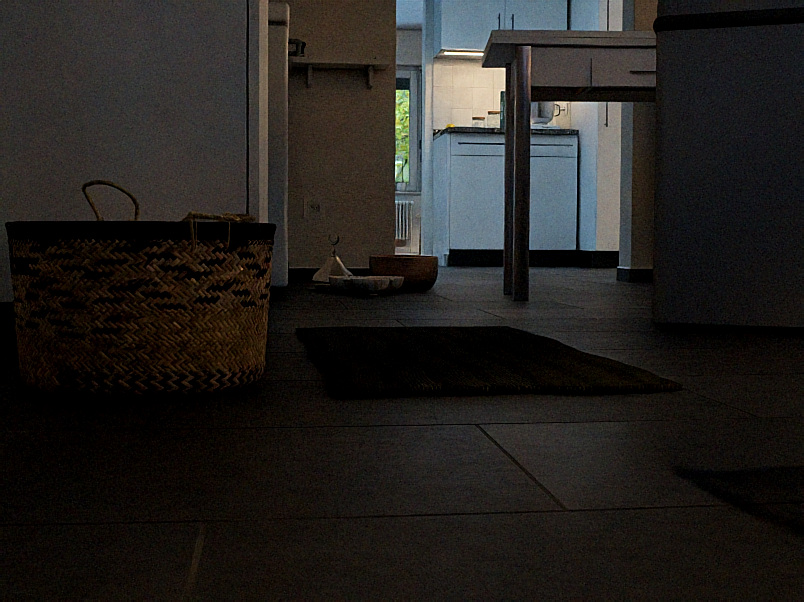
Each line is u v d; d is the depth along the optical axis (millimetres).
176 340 1097
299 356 1522
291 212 3987
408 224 12998
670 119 1960
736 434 924
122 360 1083
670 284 1977
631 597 501
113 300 1071
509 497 697
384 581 524
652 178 4159
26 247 1104
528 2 6667
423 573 537
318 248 4009
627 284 4024
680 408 1067
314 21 3952
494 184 6442
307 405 1077
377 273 3394
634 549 580
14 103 1508
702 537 603
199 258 1097
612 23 6136
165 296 1084
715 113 1928
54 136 1518
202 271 1102
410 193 12949
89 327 1078
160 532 608
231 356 1147
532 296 3145
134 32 1523
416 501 686
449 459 817
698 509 666
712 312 1950
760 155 1902
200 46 1537
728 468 786
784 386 1229
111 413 1019
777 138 1889
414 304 2735
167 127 1538
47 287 1088
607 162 6185
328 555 567
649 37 2852
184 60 1535
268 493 704
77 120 1521
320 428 947
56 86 1514
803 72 1865
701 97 1936
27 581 517
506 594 506
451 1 6604
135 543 586
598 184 6187
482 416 1016
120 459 808
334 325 2065
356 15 3971
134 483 729
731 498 694
